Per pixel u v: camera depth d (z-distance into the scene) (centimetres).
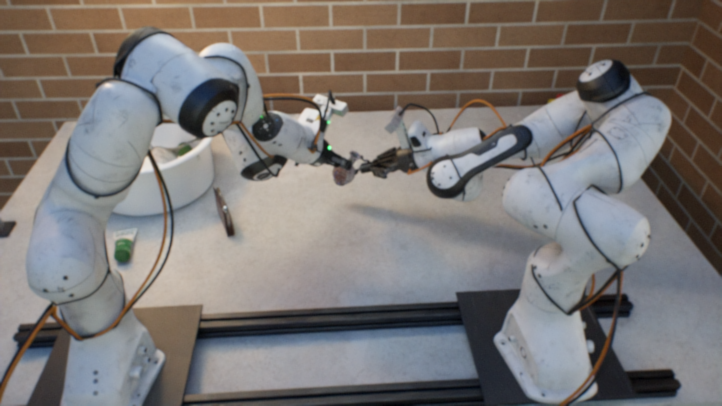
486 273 144.5
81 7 197.4
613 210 94.6
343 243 154.1
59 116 221.6
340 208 166.4
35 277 87.4
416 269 145.9
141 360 113.6
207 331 128.0
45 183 177.6
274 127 121.4
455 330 129.9
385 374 120.6
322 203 168.4
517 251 151.1
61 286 88.2
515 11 202.7
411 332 129.5
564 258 101.4
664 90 223.1
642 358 123.6
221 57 96.6
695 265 146.5
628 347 126.0
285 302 137.1
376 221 161.5
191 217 163.6
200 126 88.6
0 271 146.5
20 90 214.8
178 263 148.3
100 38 203.9
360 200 169.5
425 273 144.7
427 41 208.2
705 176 203.4
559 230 98.7
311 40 206.6
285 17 201.4
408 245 153.2
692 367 121.8
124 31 202.7
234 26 202.7
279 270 145.9
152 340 116.8
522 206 102.3
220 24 202.2
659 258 148.6
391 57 211.4
